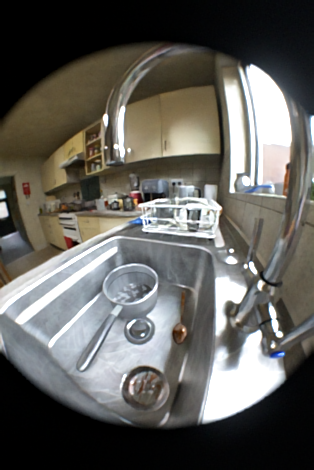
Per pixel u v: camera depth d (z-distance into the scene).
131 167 1.324
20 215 2.186
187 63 0.432
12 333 0.090
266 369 0.052
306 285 0.091
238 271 0.222
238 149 0.544
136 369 0.149
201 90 0.566
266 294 0.084
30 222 1.959
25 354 0.078
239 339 0.098
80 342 0.204
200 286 0.351
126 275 0.404
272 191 0.282
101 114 1.176
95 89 0.675
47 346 0.160
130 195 1.281
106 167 1.212
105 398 0.096
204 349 0.119
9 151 1.018
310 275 0.088
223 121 0.644
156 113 0.793
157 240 0.403
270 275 0.086
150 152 0.975
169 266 0.406
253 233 0.145
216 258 0.279
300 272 0.110
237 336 0.102
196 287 0.375
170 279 0.422
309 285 0.085
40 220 2.133
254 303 0.096
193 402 0.056
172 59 0.402
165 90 0.835
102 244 0.394
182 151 0.874
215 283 0.200
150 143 0.939
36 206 2.050
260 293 0.090
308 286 0.086
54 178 1.722
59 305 0.232
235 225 0.530
